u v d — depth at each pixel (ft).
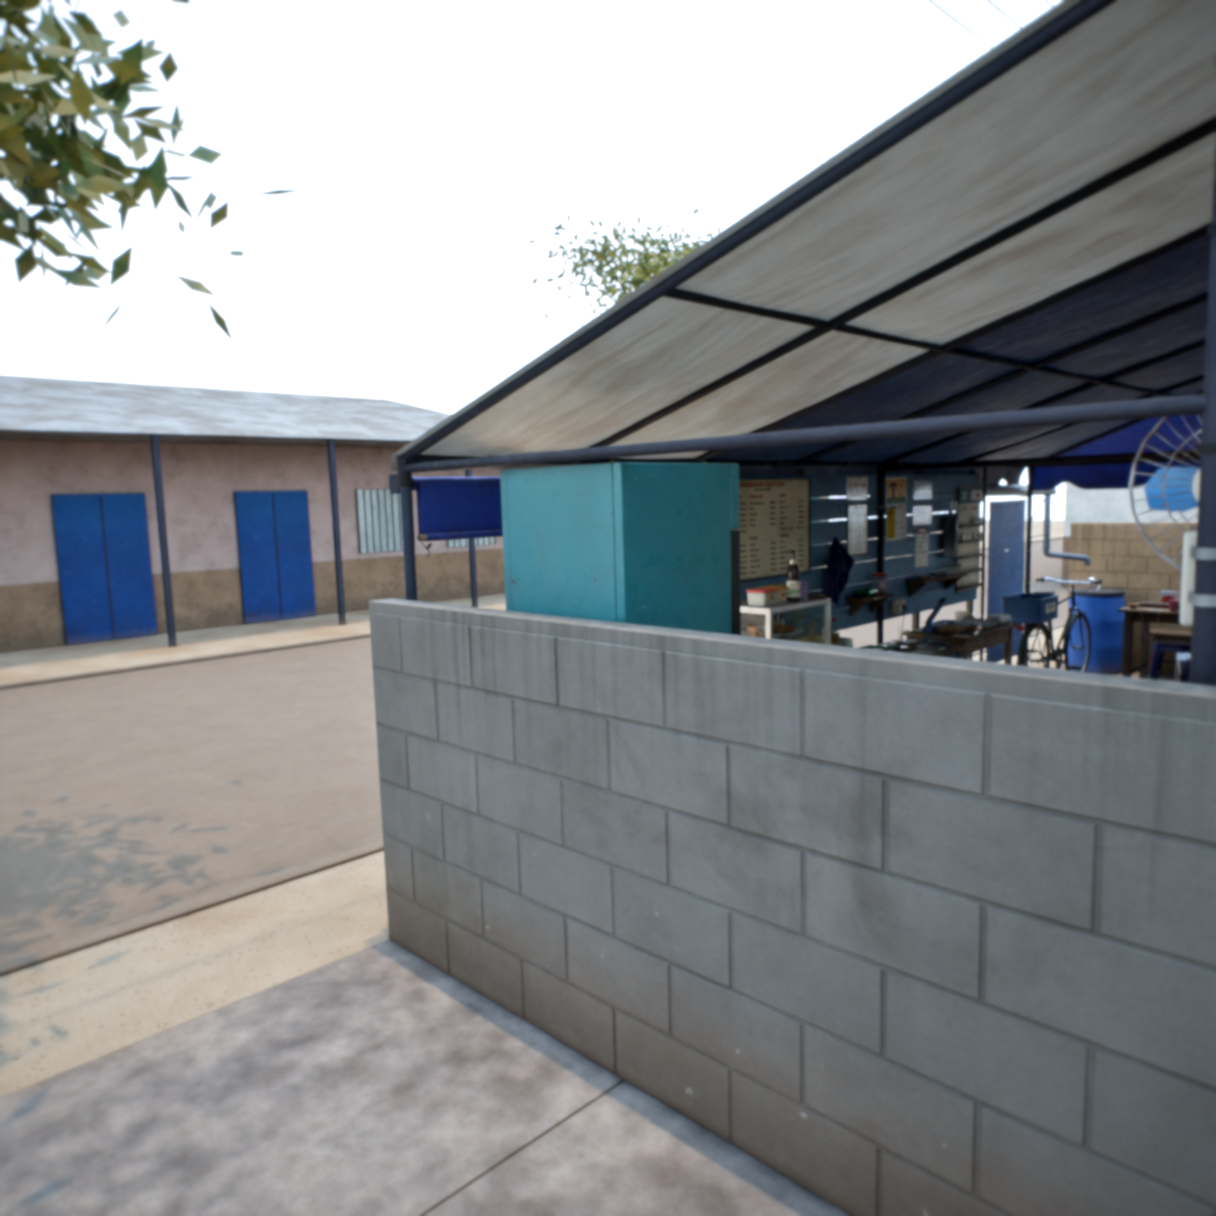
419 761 11.686
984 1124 6.703
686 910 8.618
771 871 7.851
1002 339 13.194
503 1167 8.330
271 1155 8.569
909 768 6.829
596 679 9.161
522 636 9.925
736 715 7.947
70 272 13.763
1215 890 5.491
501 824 10.594
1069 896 6.096
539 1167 8.317
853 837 7.233
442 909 11.668
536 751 9.969
